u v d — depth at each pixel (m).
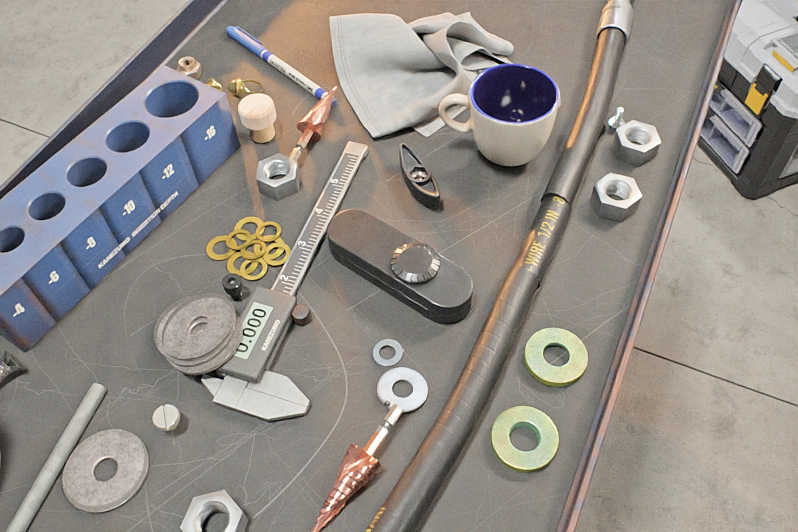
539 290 0.497
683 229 1.594
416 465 0.406
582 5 0.682
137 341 0.485
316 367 0.469
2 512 0.420
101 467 0.434
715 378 1.382
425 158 0.574
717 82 1.585
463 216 0.538
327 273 0.512
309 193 0.557
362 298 0.499
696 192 1.654
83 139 0.522
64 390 0.466
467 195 0.550
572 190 0.524
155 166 0.514
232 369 0.453
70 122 0.577
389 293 0.498
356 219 0.511
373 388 0.459
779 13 1.512
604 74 0.590
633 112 0.596
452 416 0.422
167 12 2.132
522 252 0.496
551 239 0.500
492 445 0.429
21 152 1.812
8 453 0.442
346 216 0.514
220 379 0.459
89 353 0.481
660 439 1.316
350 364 0.469
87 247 0.491
